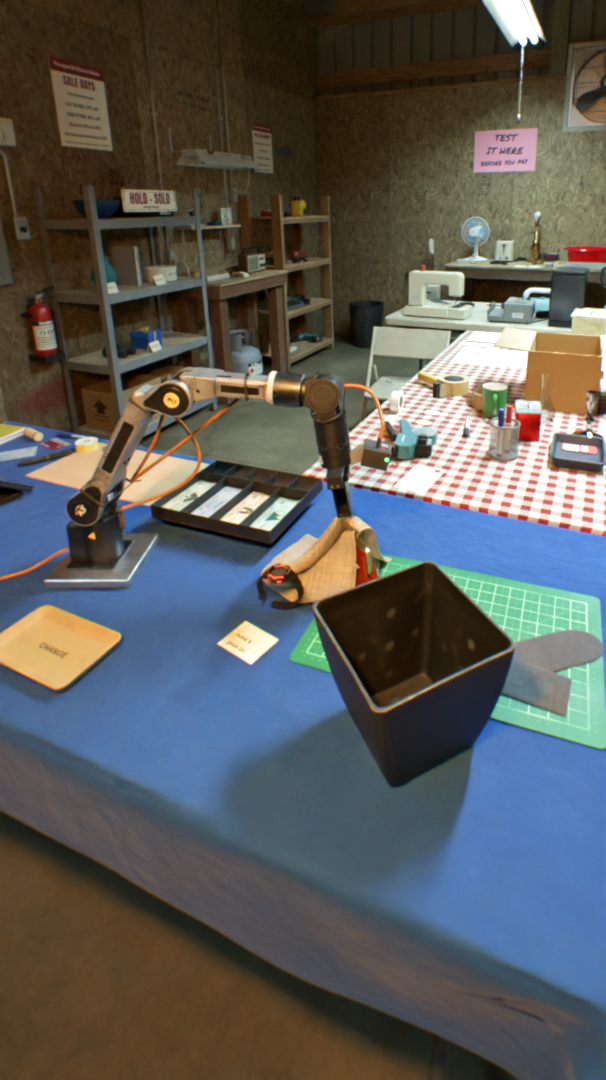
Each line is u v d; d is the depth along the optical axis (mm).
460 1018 564
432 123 5306
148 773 680
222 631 907
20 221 2931
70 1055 962
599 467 1419
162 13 3743
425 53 5300
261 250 5080
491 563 1072
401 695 779
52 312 3106
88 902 1174
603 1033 475
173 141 3948
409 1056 957
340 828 618
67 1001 1027
